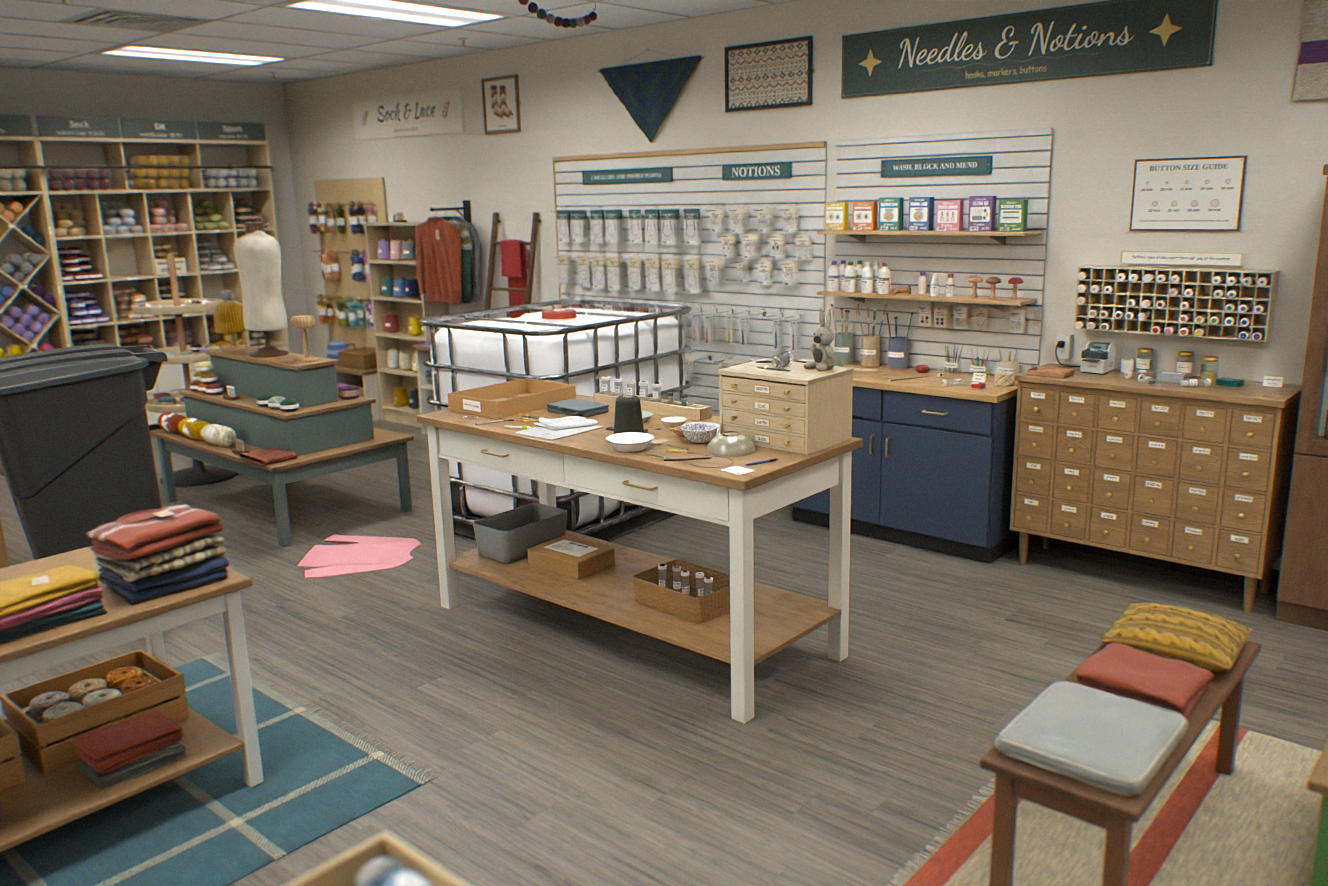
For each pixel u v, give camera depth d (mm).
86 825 3163
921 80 5367
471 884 2855
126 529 3038
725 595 4063
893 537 5504
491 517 4853
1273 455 4278
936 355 5614
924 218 5333
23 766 3101
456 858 2969
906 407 5240
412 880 1525
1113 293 4854
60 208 7997
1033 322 5217
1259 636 4272
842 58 5637
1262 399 4251
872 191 5664
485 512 5656
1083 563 5136
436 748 3564
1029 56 4989
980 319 5367
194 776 3419
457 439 4483
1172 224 4717
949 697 3829
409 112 8178
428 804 3236
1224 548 4474
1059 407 4829
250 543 5747
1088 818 2487
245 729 3301
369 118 8536
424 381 8225
